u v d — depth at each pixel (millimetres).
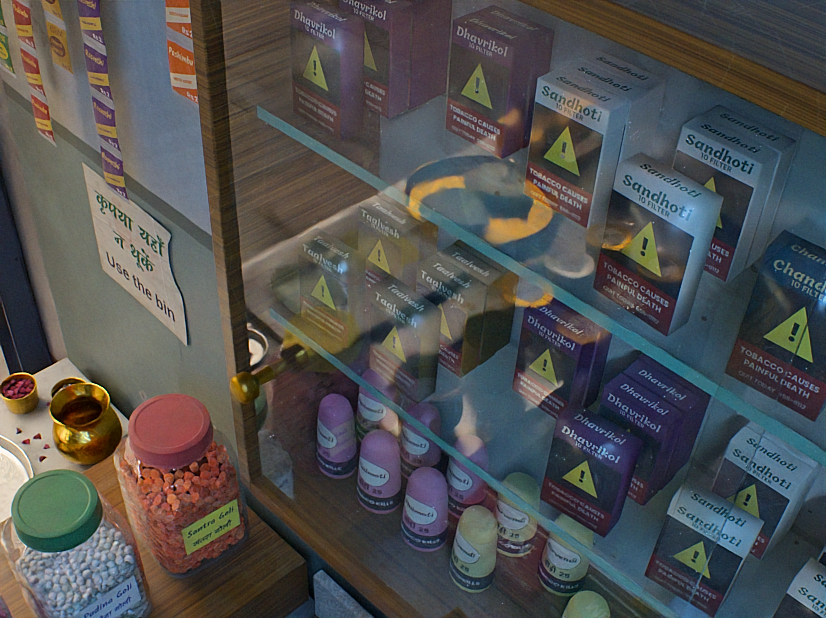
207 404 1242
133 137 1051
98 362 1500
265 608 1157
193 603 1116
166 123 980
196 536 1094
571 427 552
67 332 1552
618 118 491
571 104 497
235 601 1122
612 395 575
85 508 964
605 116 485
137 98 1003
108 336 1408
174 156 1000
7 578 1124
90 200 1218
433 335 631
